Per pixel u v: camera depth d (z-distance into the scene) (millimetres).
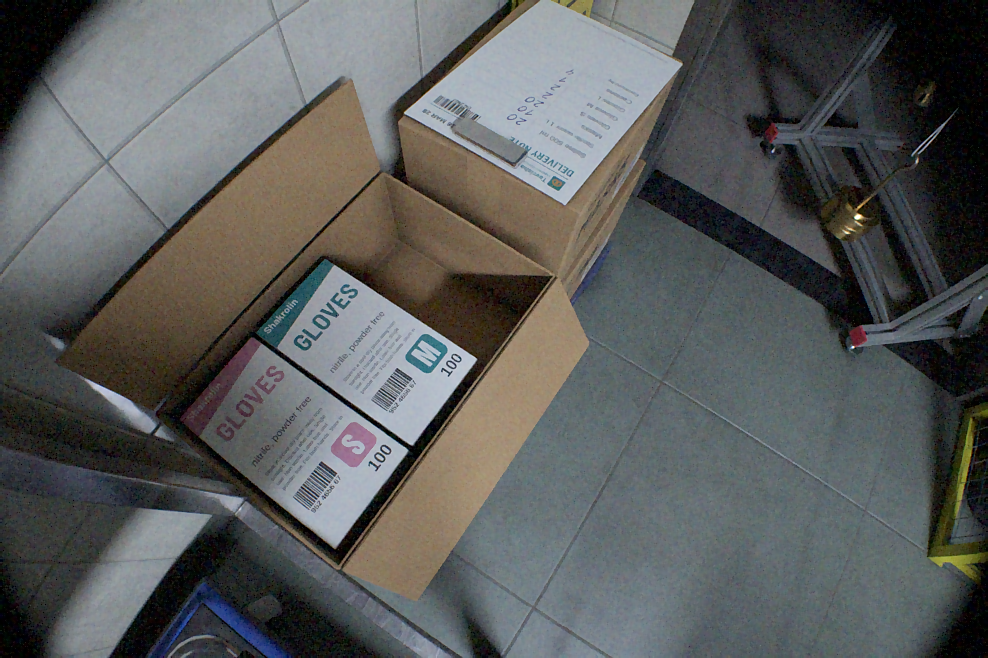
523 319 519
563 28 615
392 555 463
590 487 950
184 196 417
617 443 984
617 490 951
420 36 576
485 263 612
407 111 546
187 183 412
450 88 563
